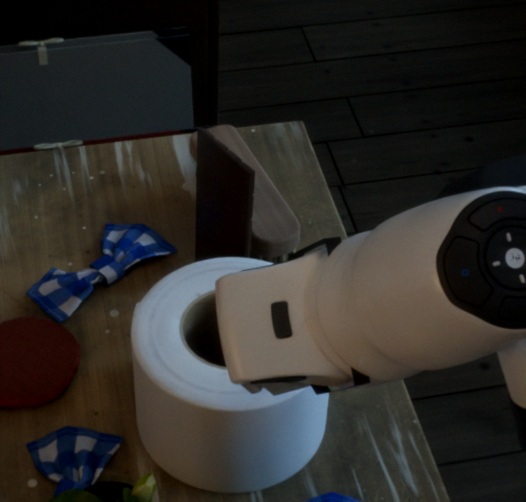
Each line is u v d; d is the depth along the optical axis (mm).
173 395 894
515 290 607
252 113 2727
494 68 2872
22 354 1034
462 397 2184
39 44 1783
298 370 711
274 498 959
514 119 2745
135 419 1008
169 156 1239
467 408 2167
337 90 2795
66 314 1074
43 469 963
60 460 963
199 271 981
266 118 2716
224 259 992
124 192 1200
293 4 3030
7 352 1035
